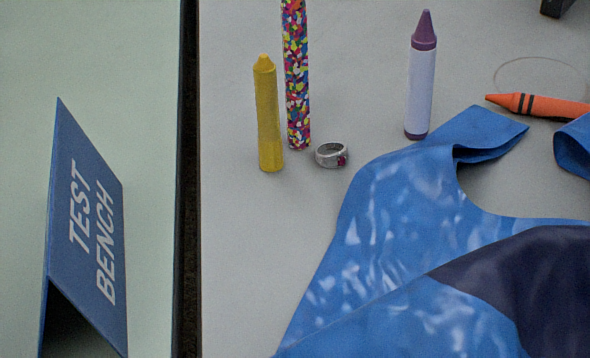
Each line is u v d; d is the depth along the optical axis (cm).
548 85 58.6
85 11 68.9
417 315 34.4
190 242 150.7
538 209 49.5
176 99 59.2
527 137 54.5
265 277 46.4
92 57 63.7
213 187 52.1
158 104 58.9
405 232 47.1
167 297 45.6
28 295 46.1
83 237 42.8
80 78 61.7
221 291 45.8
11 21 68.2
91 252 43.2
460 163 52.9
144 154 54.8
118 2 69.8
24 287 46.6
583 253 36.0
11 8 69.8
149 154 54.8
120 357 42.7
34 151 55.5
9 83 61.6
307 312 44.0
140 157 54.6
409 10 66.9
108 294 43.3
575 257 36.2
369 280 44.8
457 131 54.8
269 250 47.9
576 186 50.8
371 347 34.8
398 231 47.2
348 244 47.2
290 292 45.5
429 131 55.4
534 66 60.4
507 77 59.6
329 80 60.2
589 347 37.4
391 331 34.6
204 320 44.3
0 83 61.6
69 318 44.8
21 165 54.5
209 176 52.9
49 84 61.3
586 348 37.4
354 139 55.1
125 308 44.9
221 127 56.6
